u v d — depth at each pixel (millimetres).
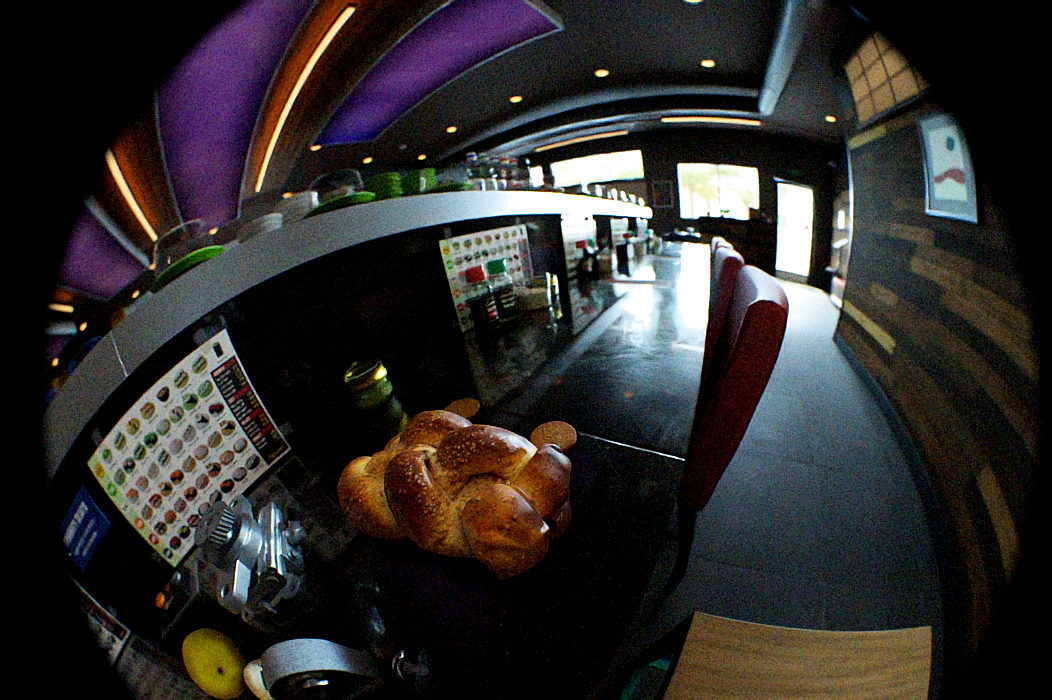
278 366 315
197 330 183
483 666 128
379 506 194
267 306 277
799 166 2568
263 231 412
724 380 389
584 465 264
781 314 287
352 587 174
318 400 387
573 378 399
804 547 661
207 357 202
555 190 839
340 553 202
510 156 5124
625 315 596
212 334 207
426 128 2656
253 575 107
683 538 650
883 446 818
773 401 1335
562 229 904
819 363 1575
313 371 371
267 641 112
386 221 393
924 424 556
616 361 424
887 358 960
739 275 572
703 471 499
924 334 547
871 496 665
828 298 3123
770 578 630
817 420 1128
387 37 586
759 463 1025
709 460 478
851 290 1418
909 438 674
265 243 232
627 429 296
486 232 618
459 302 608
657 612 666
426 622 154
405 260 472
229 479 246
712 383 733
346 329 408
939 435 423
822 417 1135
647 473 243
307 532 221
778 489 893
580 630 144
